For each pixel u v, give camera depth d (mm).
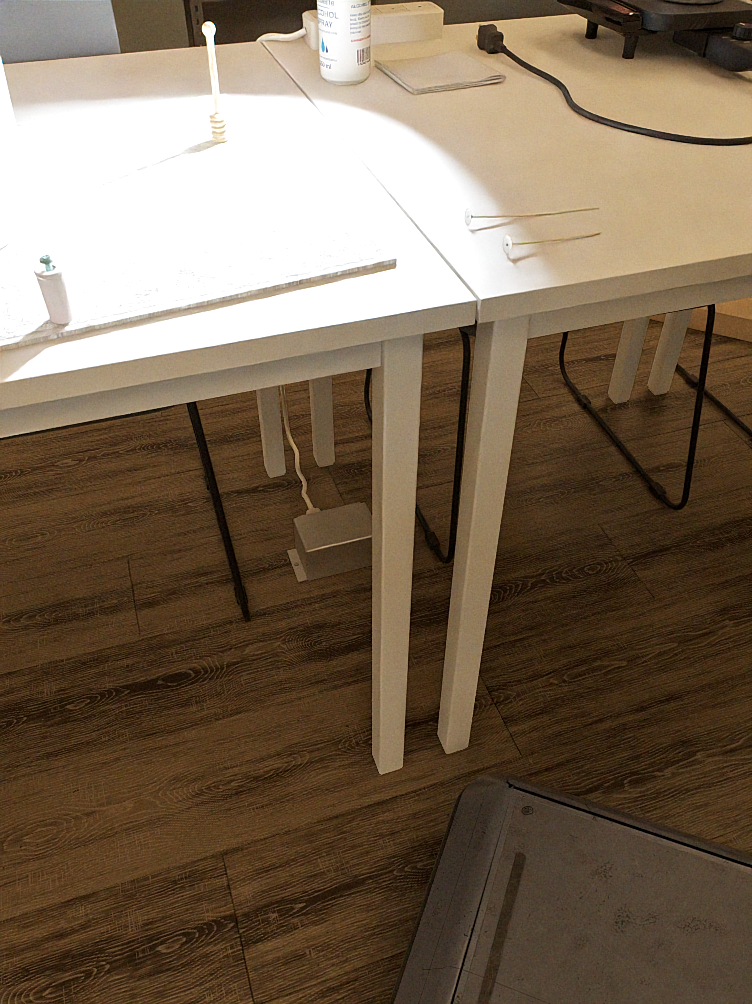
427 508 1560
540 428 1737
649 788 1154
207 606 1386
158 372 605
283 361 678
